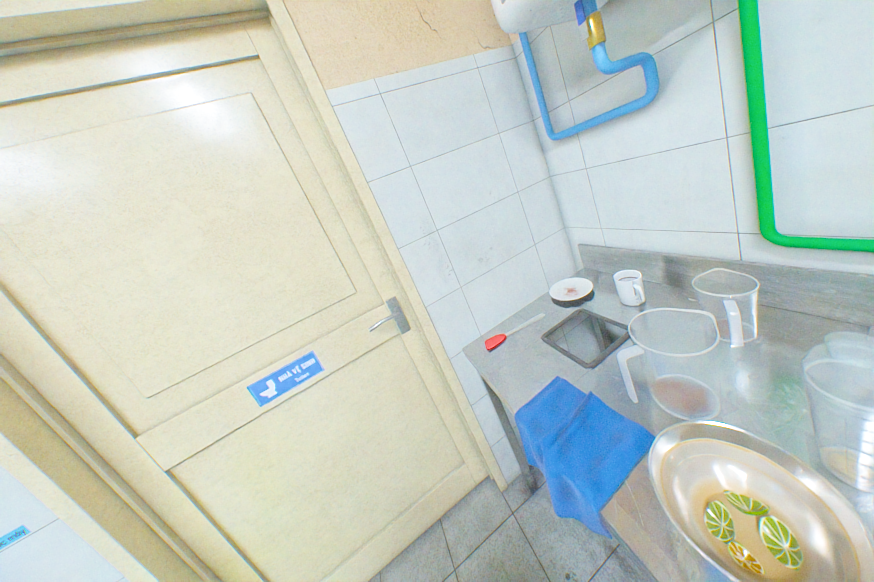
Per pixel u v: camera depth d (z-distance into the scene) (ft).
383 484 3.571
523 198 3.650
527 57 3.101
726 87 1.896
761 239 2.088
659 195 2.613
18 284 2.175
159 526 2.589
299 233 2.912
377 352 3.384
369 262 3.205
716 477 1.359
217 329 2.702
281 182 2.807
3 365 2.121
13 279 2.163
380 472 3.540
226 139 2.599
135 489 2.540
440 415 3.821
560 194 3.781
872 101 1.441
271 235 2.813
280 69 2.698
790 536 1.102
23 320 2.173
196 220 2.563
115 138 2.305
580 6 1.806
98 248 2.322
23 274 2.181
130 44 2.274
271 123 2.744
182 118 2.461
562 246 4.004
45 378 2.249
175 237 2.514
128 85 2.321
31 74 2.080
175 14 2.268
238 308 2.755
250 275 2.771
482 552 3.408
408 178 3.010
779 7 1.566
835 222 1.731
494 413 3.776
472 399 3.609
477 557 3.383
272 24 2.584
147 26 2.254
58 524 2.148
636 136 2.563
